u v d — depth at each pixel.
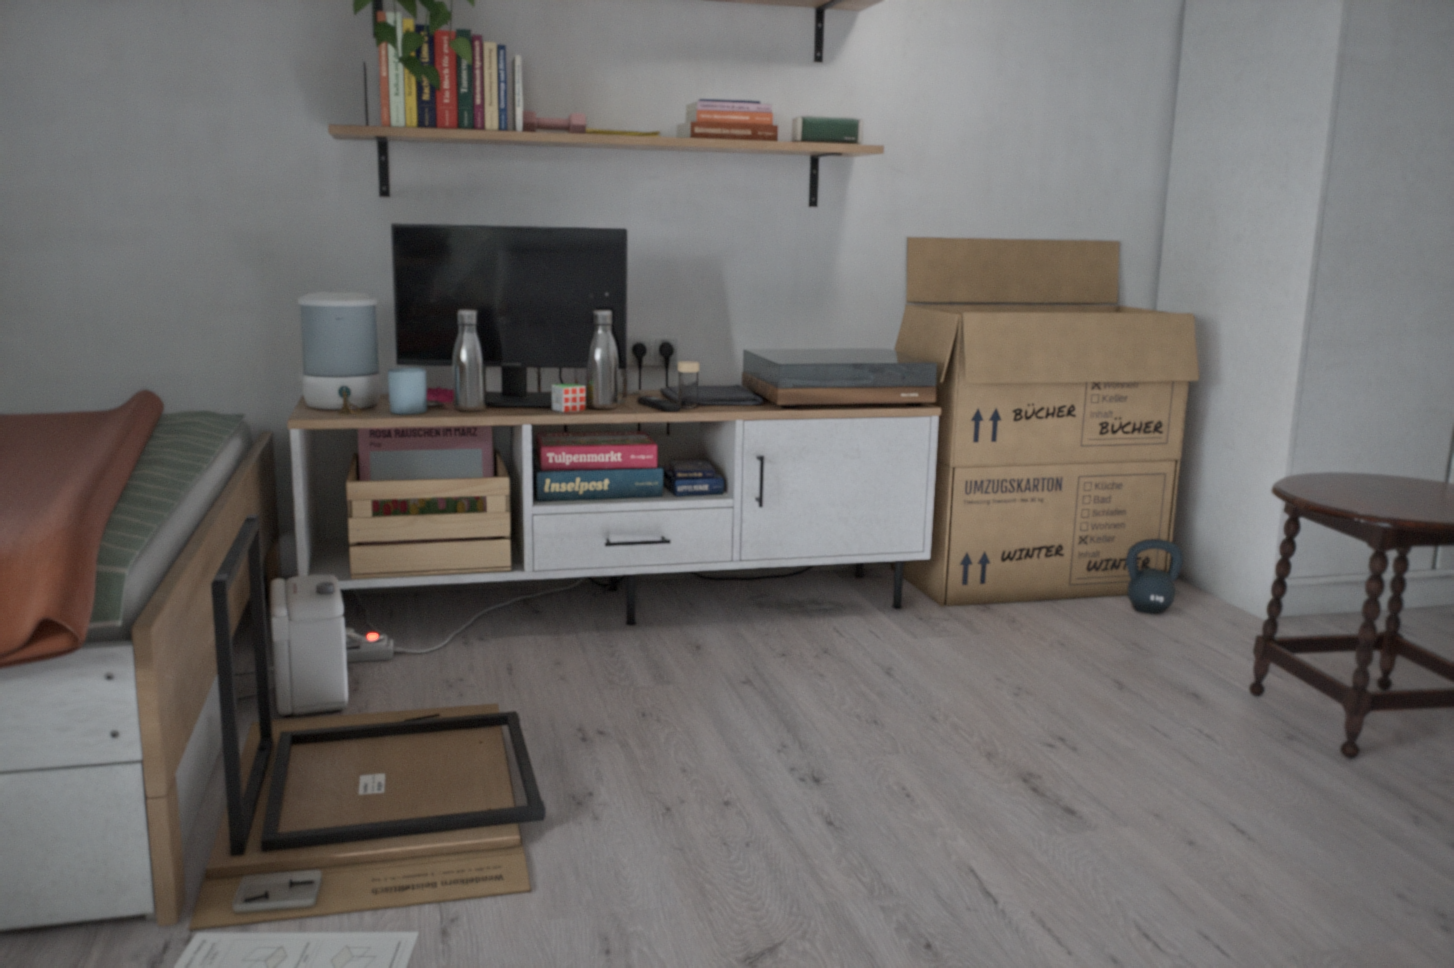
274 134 2.822
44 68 2.680
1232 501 3.151
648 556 2.837
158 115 2.755
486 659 2.664
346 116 2.852
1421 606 3.175
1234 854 1.904
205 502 2.192
